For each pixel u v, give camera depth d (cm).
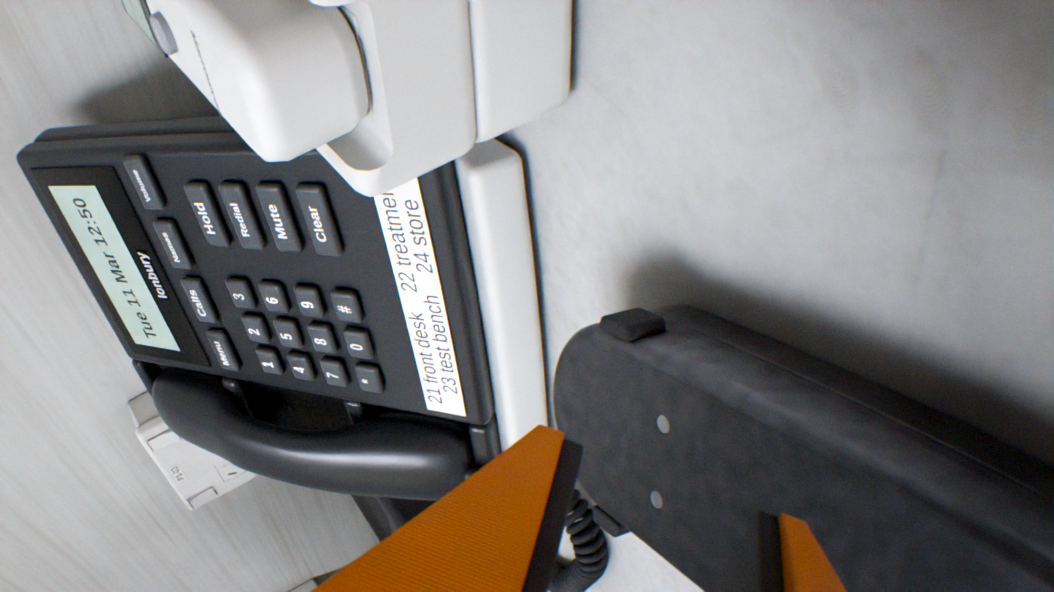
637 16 15.1
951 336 11.1
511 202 23.4
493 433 32.3
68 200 33.7
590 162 20.0
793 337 15.5
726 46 13.2
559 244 23.9
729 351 15.7
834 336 14.2
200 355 38.1
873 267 12.3
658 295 20.0
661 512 17.2
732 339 16.2
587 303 24.1
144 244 33.5
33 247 40.6
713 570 15.6
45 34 32.4
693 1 13.4
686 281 18.5
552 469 5.9
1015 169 8.4
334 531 81.2
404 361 31.0
